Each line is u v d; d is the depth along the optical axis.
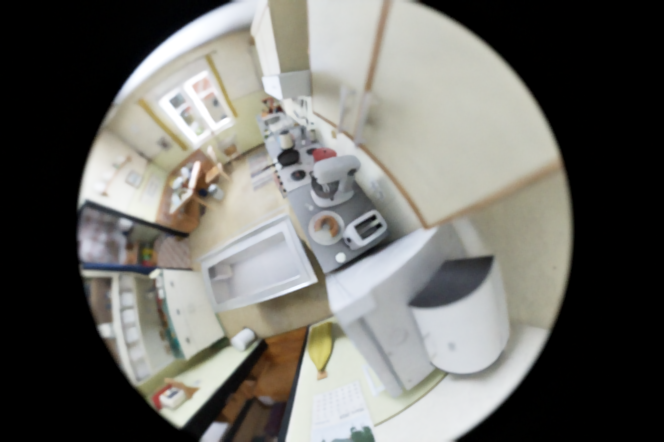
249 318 1.357
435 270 0.284
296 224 1.846
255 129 1.975
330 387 0.323
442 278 0.232
